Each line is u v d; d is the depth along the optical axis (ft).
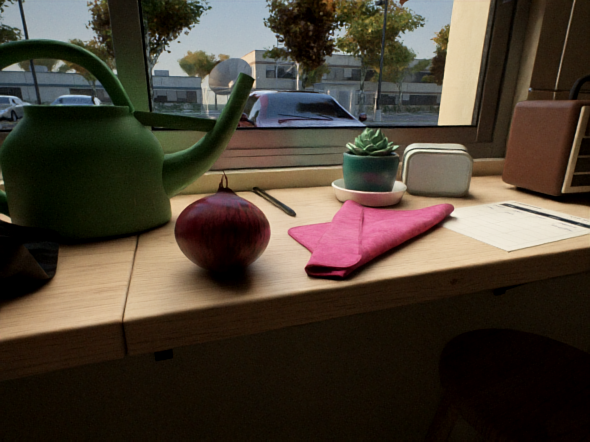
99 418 2.166
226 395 2.410
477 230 1.419
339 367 2.656
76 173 1.186
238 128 2.053
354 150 1.754
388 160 1.701
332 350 2.587
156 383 2.218
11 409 1.983
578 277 3.249
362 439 2.971
